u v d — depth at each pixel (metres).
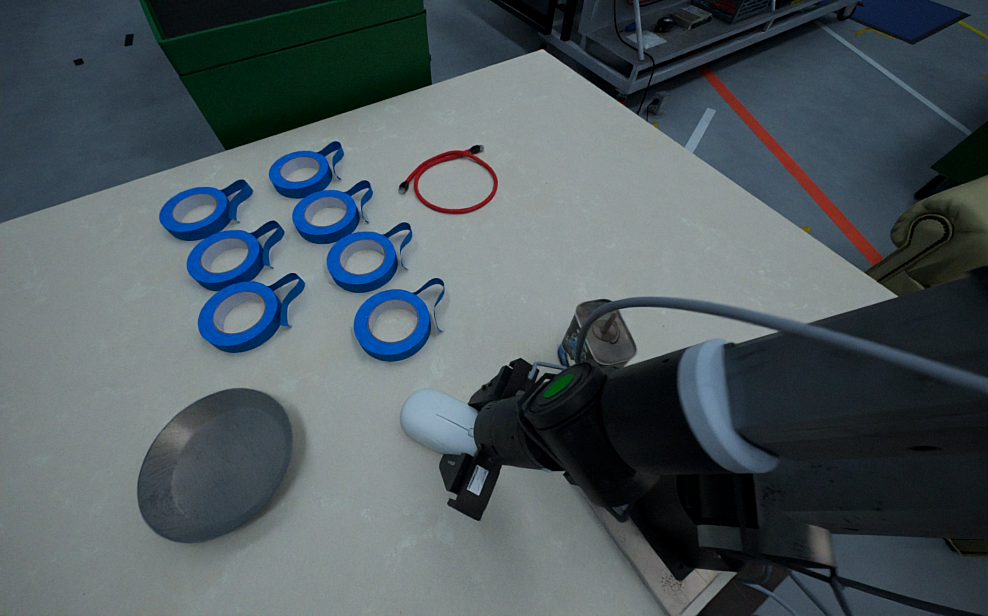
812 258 0.588
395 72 0.805
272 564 0.373
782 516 0.234
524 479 0.417
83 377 0.469
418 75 0.837
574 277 0.562
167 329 0.506
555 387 0.242
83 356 0.484
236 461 0.410
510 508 0.402
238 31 0.616
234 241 0.568
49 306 0.521
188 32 0.633
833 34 2.683
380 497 0.405
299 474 0.416
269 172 0.640
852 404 0.121
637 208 0.639
